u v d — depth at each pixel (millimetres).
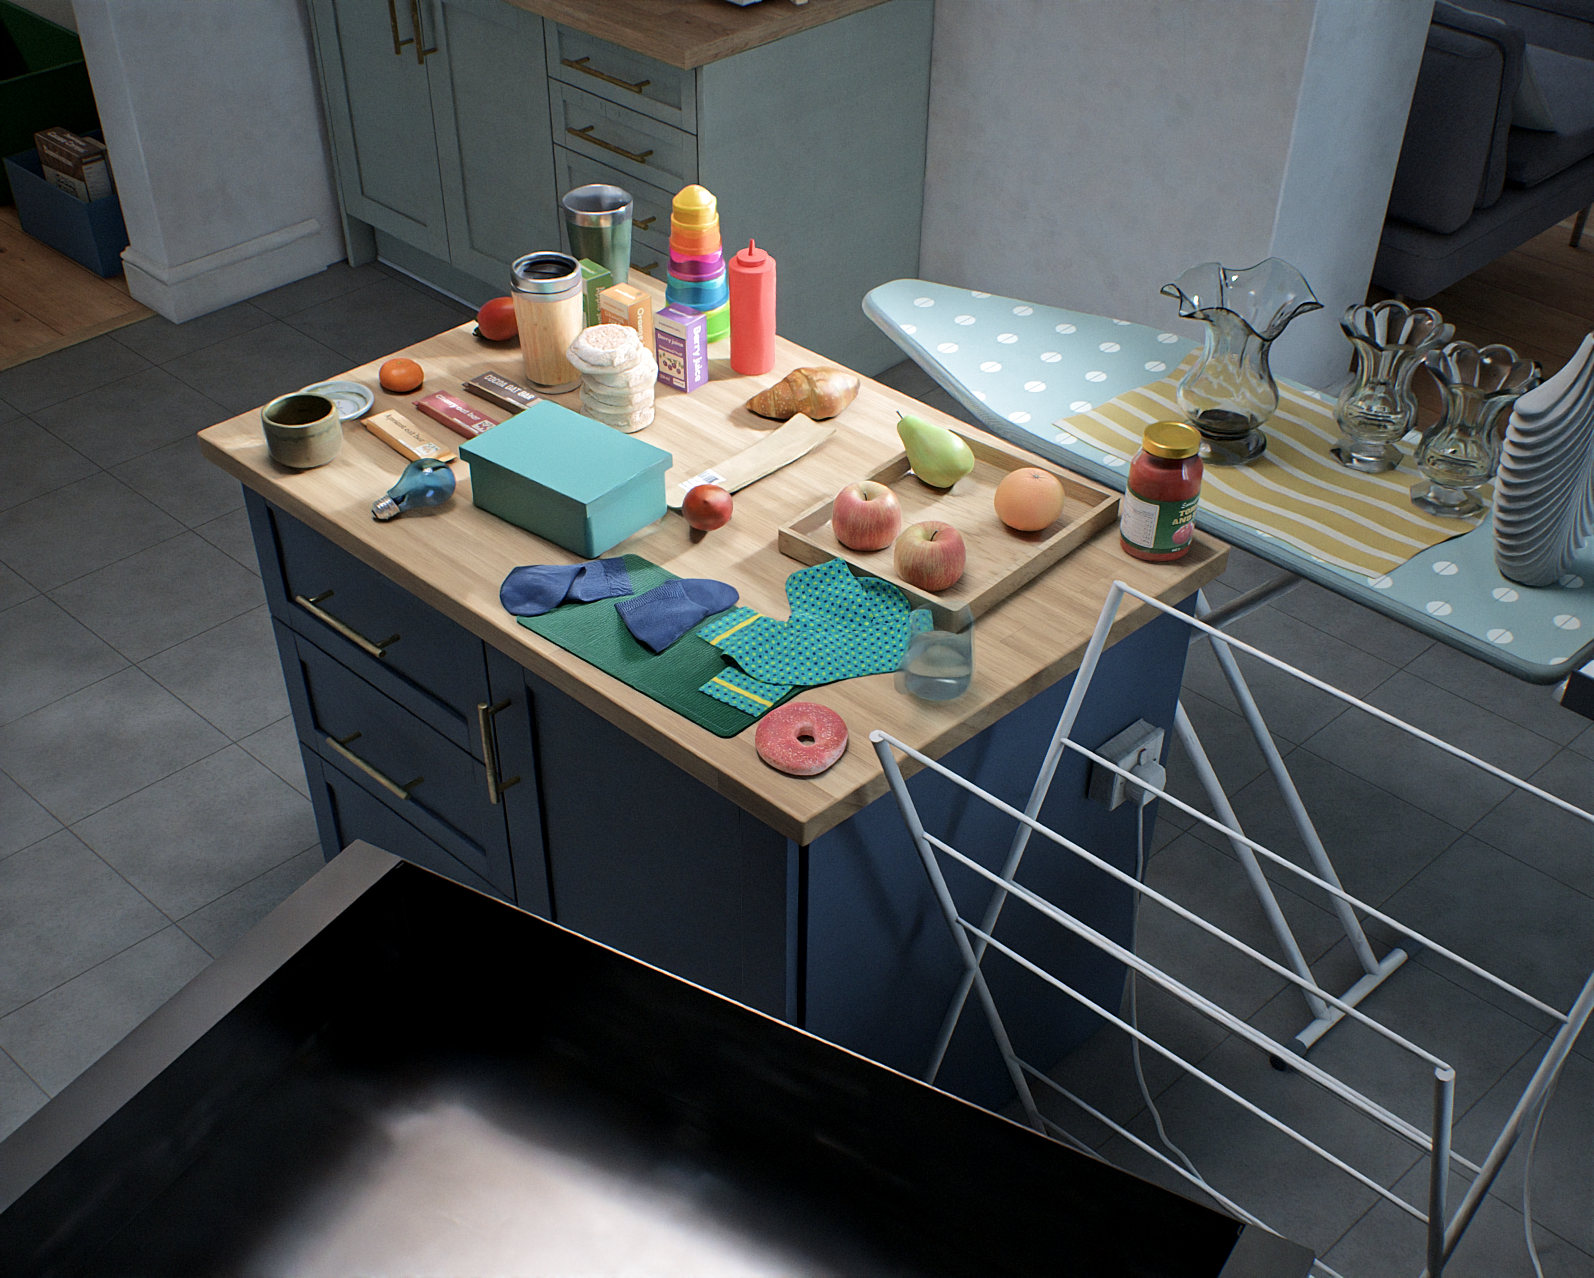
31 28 5067
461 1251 1731
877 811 2022
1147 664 2298
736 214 3682
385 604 2343
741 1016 1689
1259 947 2925
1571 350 4329
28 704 3365
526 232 4076
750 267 2425
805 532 2226
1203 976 2879
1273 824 3134
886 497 2179
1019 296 3998
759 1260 1724
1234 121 3433
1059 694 2178
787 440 2386
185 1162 1797
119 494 3873
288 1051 1875
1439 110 3786
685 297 2547
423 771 2509
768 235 3773
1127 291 3792
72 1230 1689
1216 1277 1570
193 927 2954
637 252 3831
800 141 3704
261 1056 1839
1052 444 2451
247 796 3183
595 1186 1785
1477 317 4446
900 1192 1731
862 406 2461
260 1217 1758
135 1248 1733
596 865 2292
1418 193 3925
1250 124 3413
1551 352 4322
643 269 3777
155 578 3652
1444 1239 1866
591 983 1783
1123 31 3502
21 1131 1575
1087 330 2674
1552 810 3161
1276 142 3394
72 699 3375
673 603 2116
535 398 2442
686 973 2266
